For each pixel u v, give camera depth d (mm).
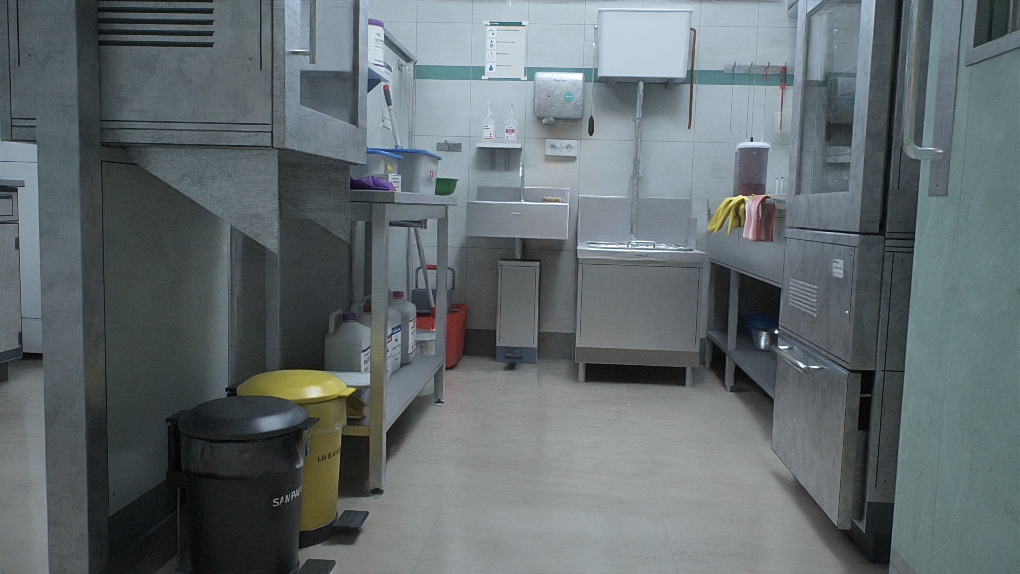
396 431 2942
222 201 1553
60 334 1478
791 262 2408
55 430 1496
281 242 2258
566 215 3945
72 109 1436
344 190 2039
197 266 1942
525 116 4338
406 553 1916
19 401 3208
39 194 1455
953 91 1140
